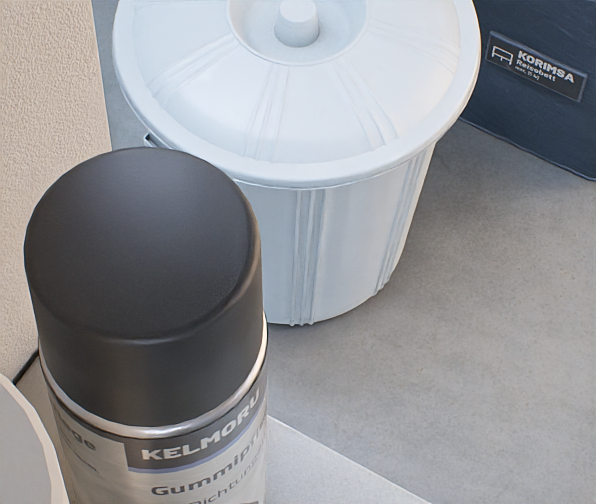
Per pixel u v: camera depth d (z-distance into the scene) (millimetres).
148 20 2119
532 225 2608
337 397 2438
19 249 554
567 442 2407
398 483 2366
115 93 2731
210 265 401
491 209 2623
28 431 311
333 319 2509
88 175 415
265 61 2056
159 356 396
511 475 2376
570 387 2455
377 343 2488
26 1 474
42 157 536
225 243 405
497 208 2624
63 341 403
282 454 590
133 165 417
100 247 403
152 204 410
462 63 2114
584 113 2511
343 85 2047
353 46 2071
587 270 2566
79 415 436
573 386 2456
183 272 400
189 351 399
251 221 409
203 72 2061
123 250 403
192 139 2041
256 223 410
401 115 2050
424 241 2588
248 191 2104
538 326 2510
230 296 397
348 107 2039
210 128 2036
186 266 401
